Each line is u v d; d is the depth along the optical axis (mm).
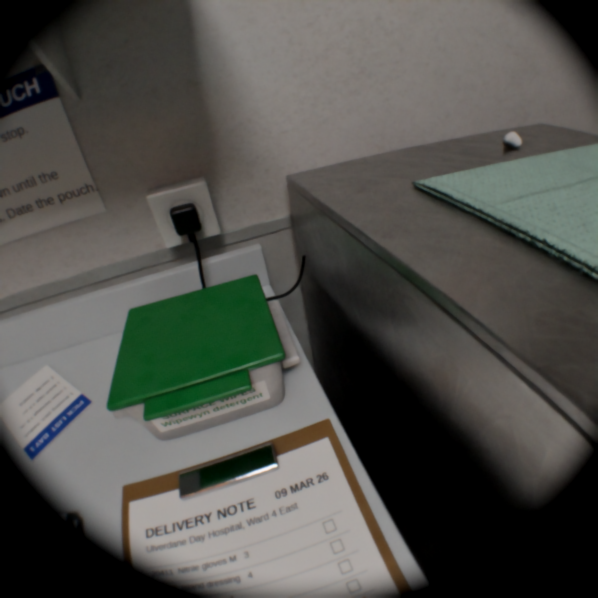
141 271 496
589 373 129
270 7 385
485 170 354
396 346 281
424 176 387
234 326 336
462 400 204
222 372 285
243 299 375
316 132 491
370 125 516
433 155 464
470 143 505
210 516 252
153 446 321
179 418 305
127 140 403
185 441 324
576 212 241
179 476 279
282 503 258
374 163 464
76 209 414
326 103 474
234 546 229
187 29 366
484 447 191
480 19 488
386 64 476
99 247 454
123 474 295
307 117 474
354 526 234
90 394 391
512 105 601
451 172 389
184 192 423
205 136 437
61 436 336
